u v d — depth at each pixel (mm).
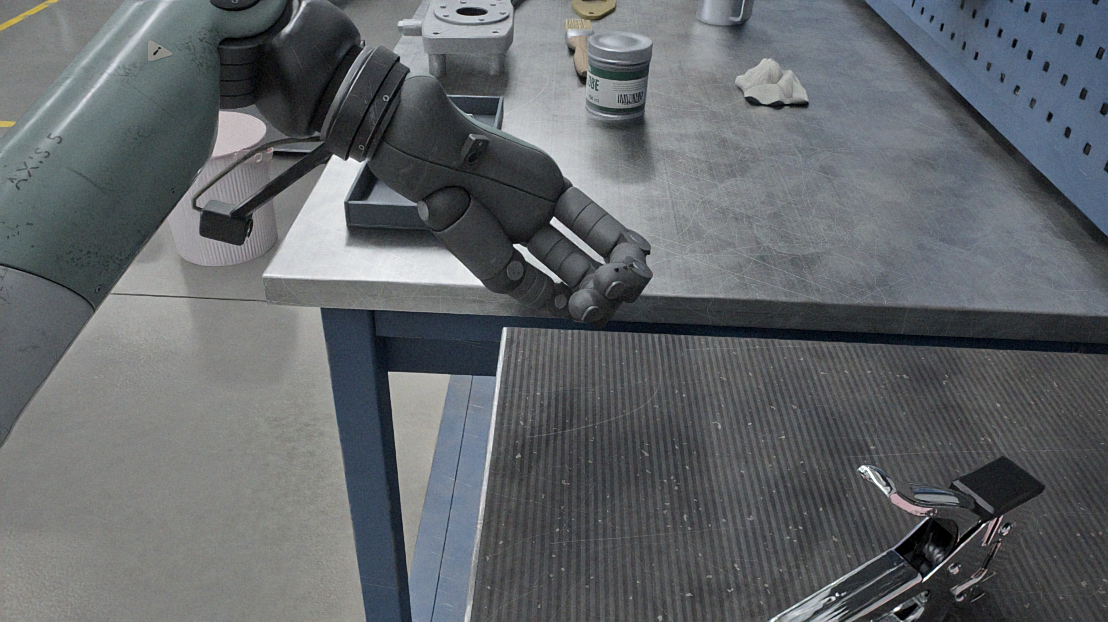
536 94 1036
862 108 1033
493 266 508
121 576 1506
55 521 1603
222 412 1866
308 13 432
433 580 1282
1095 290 705
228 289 2264
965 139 963
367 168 806
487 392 1644
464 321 739
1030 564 468
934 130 982
